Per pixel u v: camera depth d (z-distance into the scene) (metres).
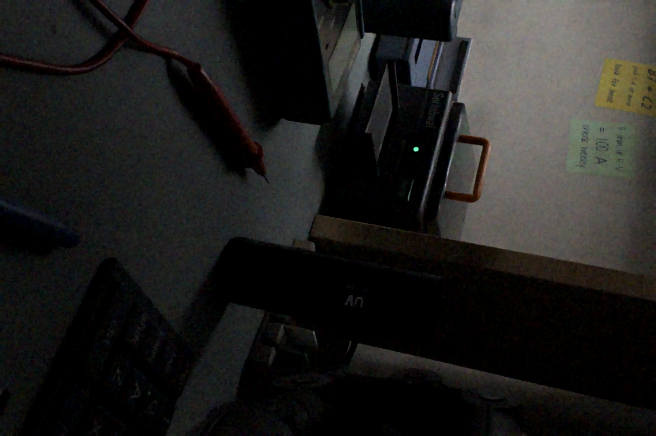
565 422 0.727
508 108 0.913
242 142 0.376
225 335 0.430
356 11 0.455
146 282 0.327
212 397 0.427
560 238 0.820
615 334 0.560
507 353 0.668
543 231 0.827
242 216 0.423
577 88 0.911
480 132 0.902
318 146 0.544
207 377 0.415
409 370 0.227
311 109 0.433
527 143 0.885
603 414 0.725
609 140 0.869
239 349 0.457
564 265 0.516
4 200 0.218
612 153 0.860
